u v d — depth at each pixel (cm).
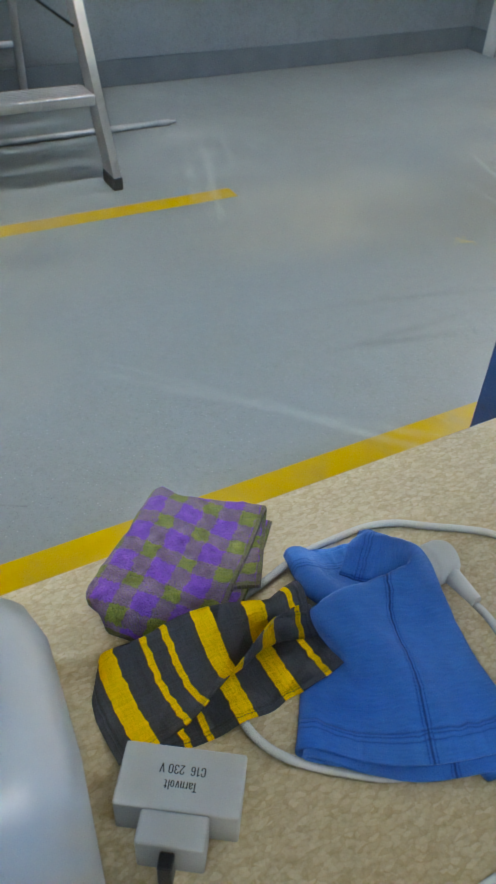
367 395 120.6
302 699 58.5
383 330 135.5
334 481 78.7
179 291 142.6
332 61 265.6
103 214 166.0
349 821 52.8
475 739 55.4
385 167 194.8
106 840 51.2
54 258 150.0
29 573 90.5
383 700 57.4
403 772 54.6
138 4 224.9
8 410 113.6
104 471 104.5
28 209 166.2
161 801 49.8
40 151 191.9
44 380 119.6
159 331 131.9
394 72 261.3
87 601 64.2
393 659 58.0
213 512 71.9
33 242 154.7
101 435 110.2
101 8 220.8
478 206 178.7
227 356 127.0
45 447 107.7
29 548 93.5
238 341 130.6
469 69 268.2
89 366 123.0
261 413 115.9
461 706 57.1
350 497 77.1
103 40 226.1
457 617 66.4
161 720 57.0
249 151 199.0
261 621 62.3
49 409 114.2
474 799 54.4
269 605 62.2
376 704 57.7
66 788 33.1
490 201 181.3
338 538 72.0
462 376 125.8
